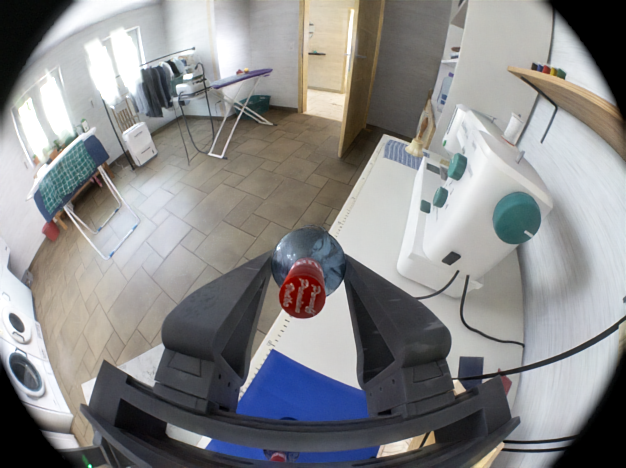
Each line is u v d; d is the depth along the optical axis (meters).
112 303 0.954
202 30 1.489
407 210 0.500
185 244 1.305
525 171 0.150
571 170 0.196
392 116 2.240
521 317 0.300
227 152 2.060
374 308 0.074
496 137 0.209
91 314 0.856
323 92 3.785
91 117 1.350
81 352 0.643
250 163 1.909
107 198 1.643
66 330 0.682
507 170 0.146
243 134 2.344
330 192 1.662
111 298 0.975
